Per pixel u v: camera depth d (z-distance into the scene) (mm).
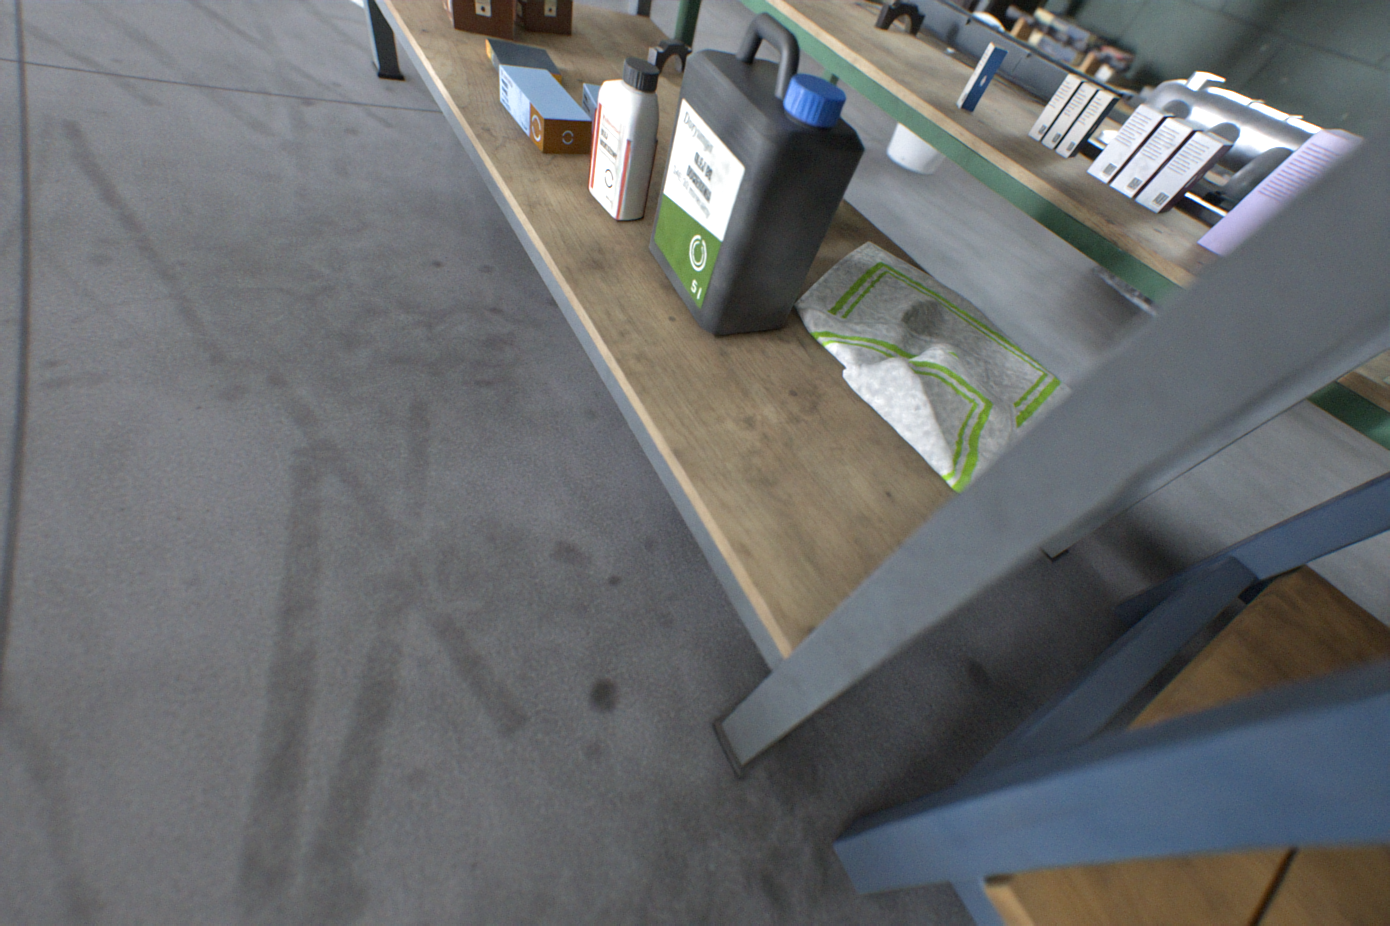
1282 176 781
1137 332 198
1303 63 2420
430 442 697
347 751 486
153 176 867
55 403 615
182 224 822
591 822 497
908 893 532
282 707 495
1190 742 265
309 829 452
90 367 649
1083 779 311
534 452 728
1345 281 161
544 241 695
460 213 1023
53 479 568
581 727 540
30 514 545
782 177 523
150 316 711
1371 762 221
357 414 696
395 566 590
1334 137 743
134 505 569
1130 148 919
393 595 572
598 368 634
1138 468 208
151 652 499
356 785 474
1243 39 2532
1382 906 442
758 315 660
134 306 714
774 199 538
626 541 680
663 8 2277
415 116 1197
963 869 401
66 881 414
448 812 477
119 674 486
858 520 538
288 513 598
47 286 702
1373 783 222
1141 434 204
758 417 594
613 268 699
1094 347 1370
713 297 619
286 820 453
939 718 646
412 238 940
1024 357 825
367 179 1010
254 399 673
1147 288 800
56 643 490
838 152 531
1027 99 1228
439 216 1000
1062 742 477
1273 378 175
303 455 644
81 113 912
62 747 453
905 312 777
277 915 423
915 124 1022
